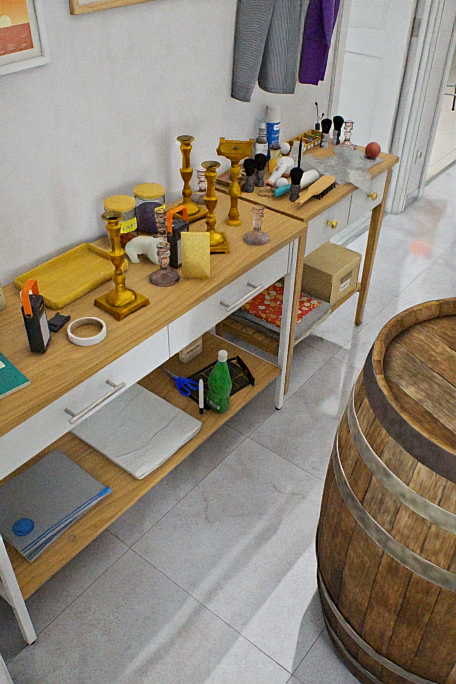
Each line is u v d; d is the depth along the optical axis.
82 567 1.901
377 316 2.956
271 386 2.557
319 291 2.608
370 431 1.228
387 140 3.546
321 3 2.181
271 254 1.859
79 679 1.645
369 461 1.231
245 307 2.515
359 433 1.266
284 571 1.902
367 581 1.334
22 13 1.401
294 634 1.749
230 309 1.758
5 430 1.274
